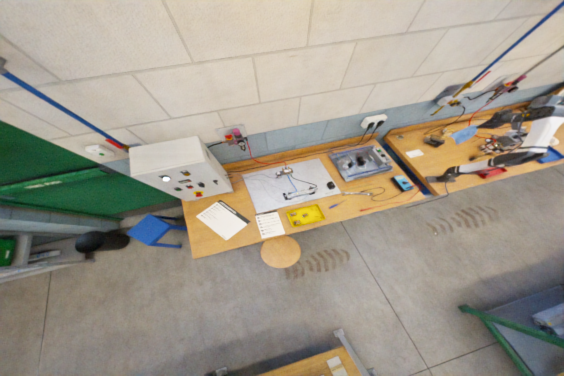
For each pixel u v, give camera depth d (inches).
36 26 15.15
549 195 81.10
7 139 28.81
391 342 57.82
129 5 15.35
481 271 67.12
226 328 59.50
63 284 65.34
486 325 55.89
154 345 57.55
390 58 27.35
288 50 22.34
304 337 58.41
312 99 31.43
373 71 28.92
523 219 76.09
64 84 19.72
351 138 48.59
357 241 72.08
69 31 15.93
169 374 54.46
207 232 39.91
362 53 25.34
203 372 54.66
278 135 39.20
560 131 53.23
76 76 19.29
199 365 55.38
